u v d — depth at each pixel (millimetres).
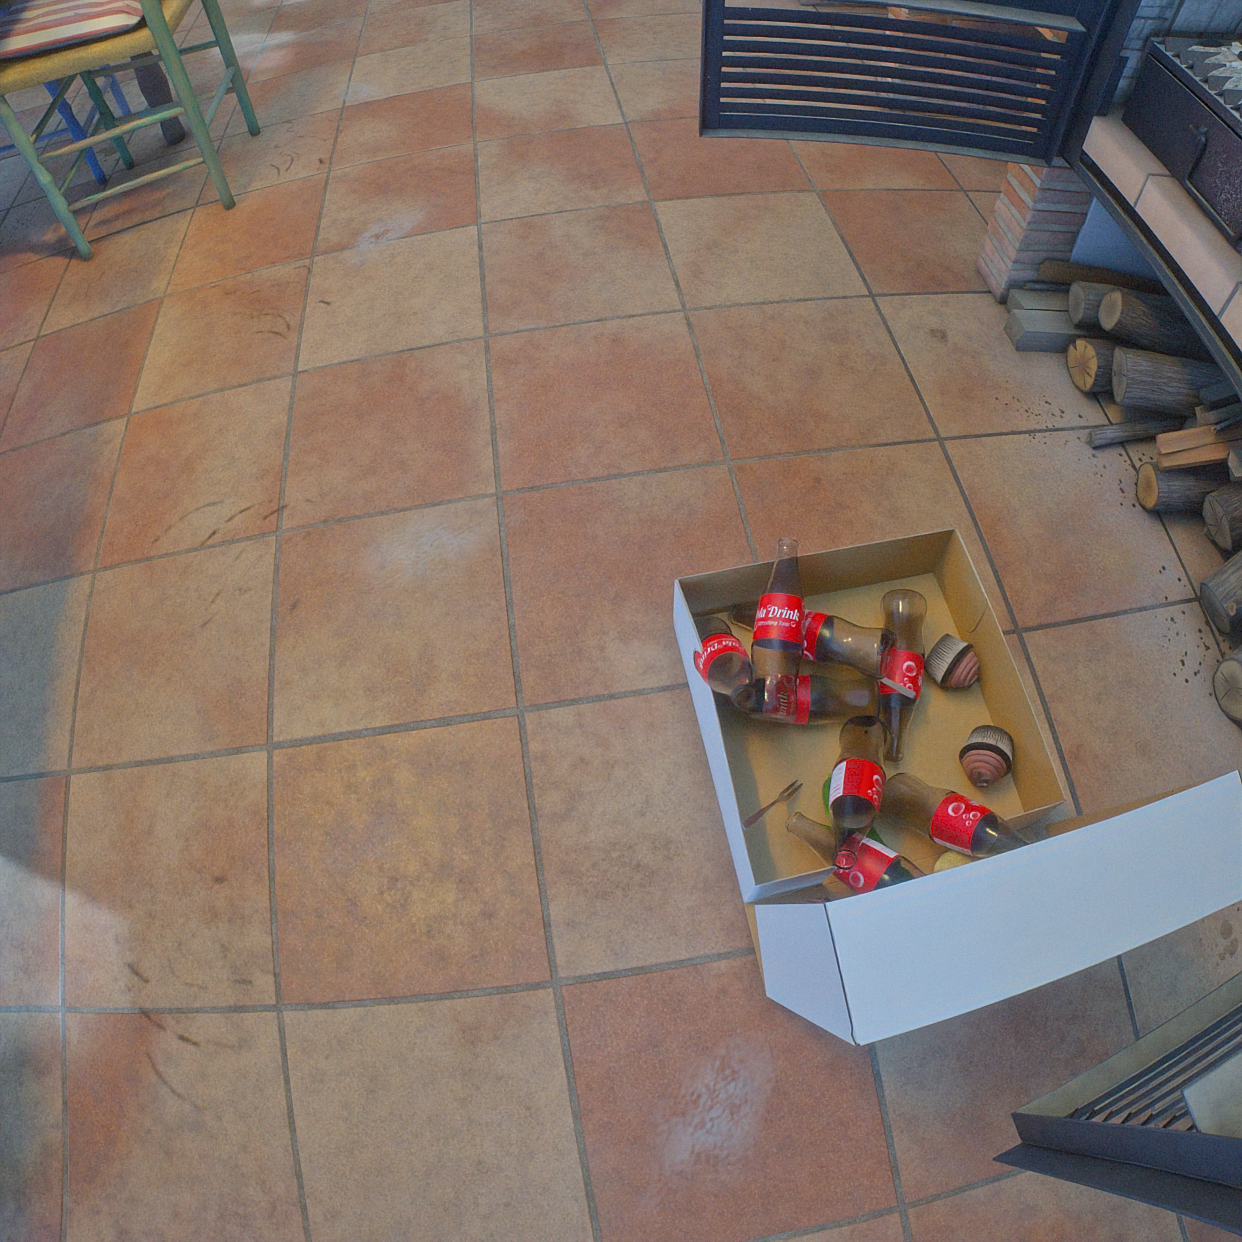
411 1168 789
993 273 1345
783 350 1297
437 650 1071
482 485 1186
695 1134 808
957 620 1062
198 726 1027
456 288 1383
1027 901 539
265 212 1539
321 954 899
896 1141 794
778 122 1031
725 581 1015
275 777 996
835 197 1495
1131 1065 523
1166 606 1083
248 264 1456
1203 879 541
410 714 1032
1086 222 1188
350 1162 790
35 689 1053
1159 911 535
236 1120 804
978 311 1347
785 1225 757
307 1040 852
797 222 1455
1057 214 1175
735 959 895
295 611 1101
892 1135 799
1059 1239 725
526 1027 864
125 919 909
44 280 1511
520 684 1049
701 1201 774
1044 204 1160
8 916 901
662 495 1171
